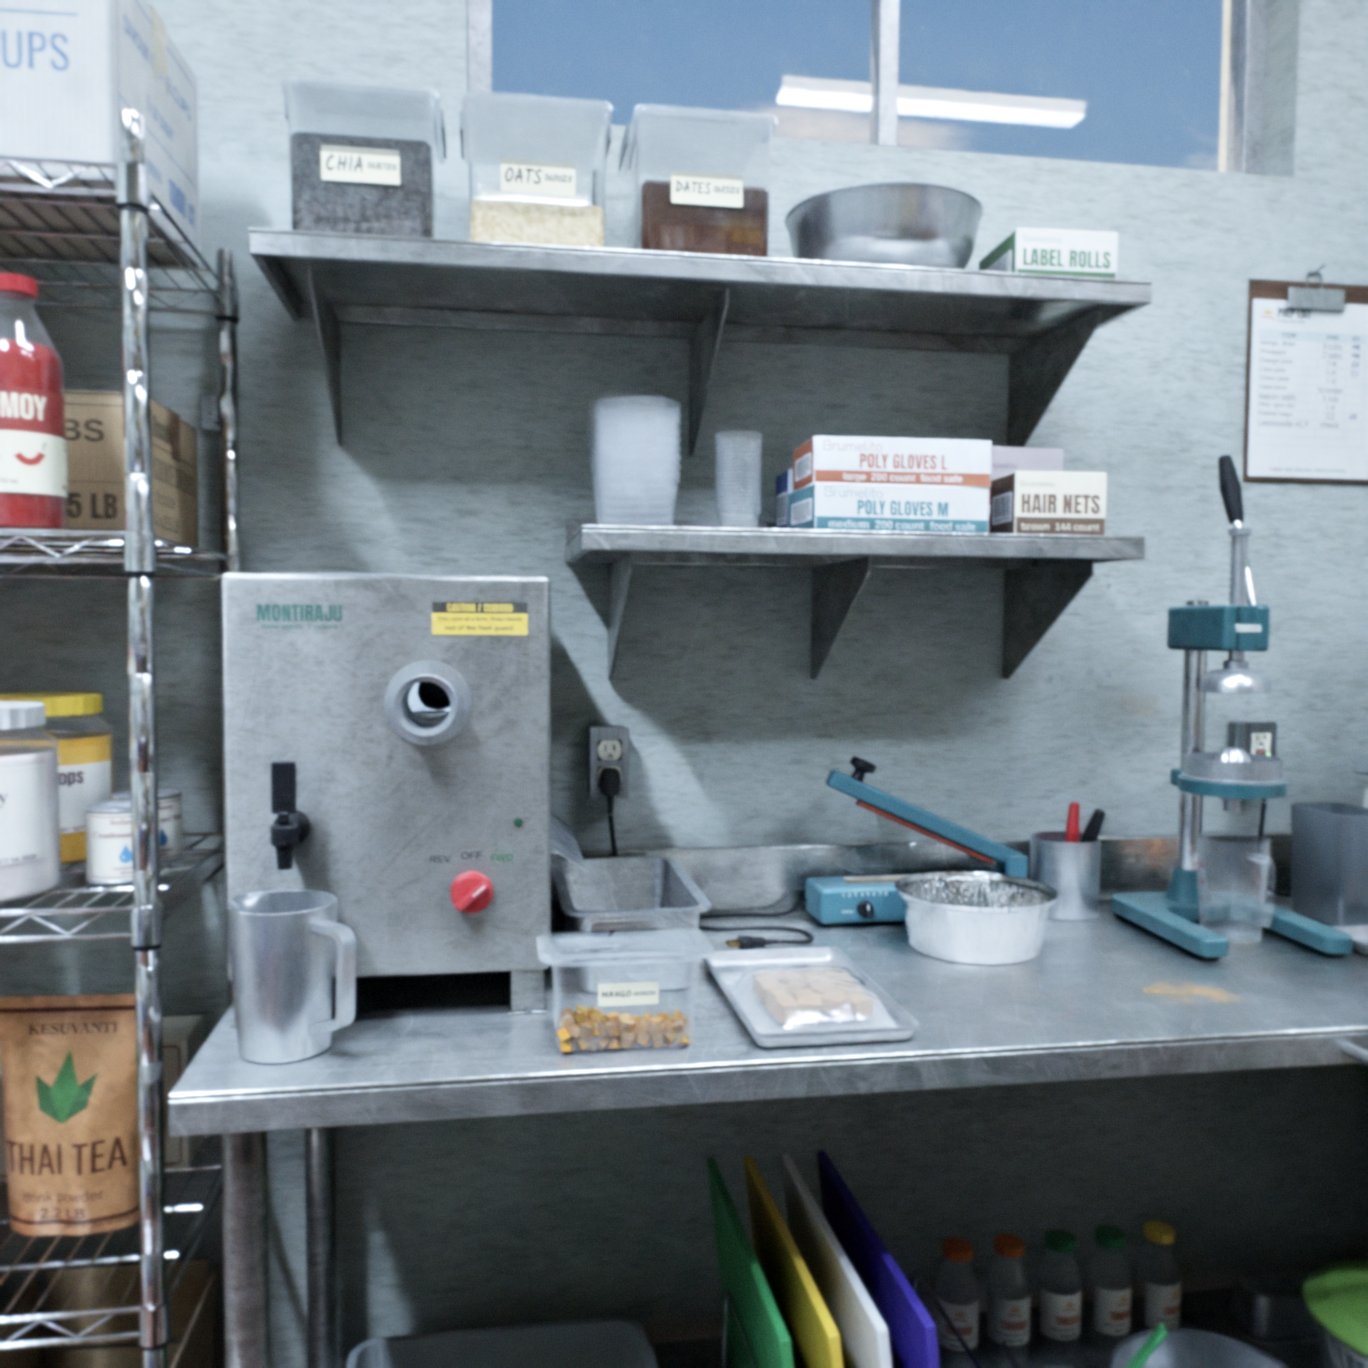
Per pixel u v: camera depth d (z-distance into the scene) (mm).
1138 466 1848
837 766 1793
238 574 1206
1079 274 1550
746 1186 1806
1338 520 1910
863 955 1524
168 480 1415
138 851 1183
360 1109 1089
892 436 1779
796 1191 1595
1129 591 1857
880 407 1773
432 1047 1183
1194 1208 1936
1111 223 1818
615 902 1646
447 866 1253
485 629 1246
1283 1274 1818
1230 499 1704
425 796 1246
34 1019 1370
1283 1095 1952
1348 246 1887
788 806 1784
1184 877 1709
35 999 1369
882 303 1607
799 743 1781
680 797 1755
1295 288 1862
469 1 1720
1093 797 1866
